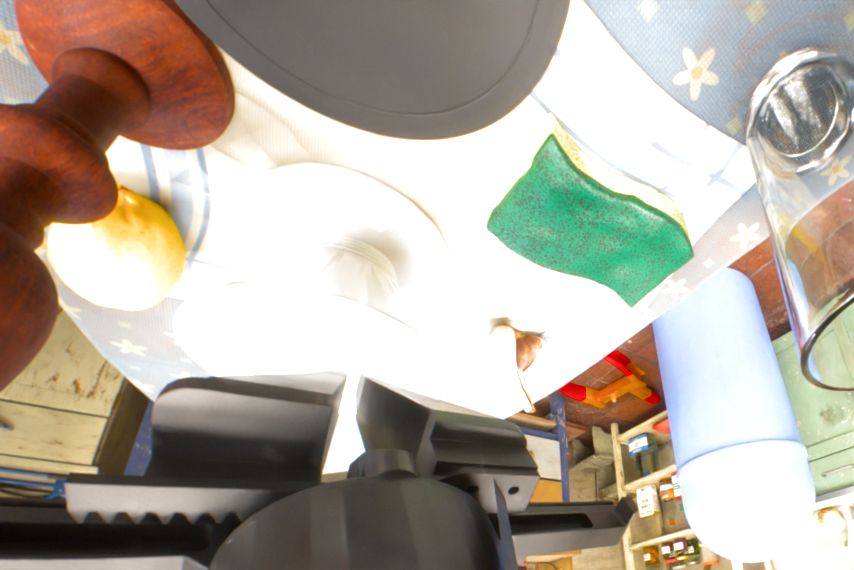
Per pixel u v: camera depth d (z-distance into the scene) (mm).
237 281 140
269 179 174
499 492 106
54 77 95
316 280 154
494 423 115
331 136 168
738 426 1178
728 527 1132
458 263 248
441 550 69
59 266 145
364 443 135
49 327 91
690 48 163
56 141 87
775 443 1158
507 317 302
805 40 165
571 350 356
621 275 250
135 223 154
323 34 129
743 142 206
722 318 1331
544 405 2198
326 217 191
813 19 158
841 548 1810
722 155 210
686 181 222
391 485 76
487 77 155
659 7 148
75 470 850
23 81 108
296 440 83
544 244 218
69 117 93
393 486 76
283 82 138
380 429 126
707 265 287
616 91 174
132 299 169
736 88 181
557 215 203
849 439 1459
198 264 209
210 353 170
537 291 283
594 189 193
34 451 794
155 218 162
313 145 169
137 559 59
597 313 315
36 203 89
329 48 133
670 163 211
